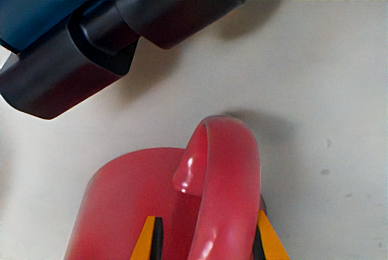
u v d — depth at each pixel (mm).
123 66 127
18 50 128
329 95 160
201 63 165
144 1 101
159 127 188
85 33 117
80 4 114
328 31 146
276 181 191
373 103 158
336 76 155
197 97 174
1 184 238
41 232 256
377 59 148
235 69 163
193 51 162
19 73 124
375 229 194
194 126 183
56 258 269
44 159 218
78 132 201
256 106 170
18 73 124
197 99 175
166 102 179
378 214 188
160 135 191
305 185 188
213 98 173
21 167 225
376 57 148
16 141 215
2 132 213
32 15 117
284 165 184
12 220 256
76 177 220
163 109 182
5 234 267
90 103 189
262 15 148
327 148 174
